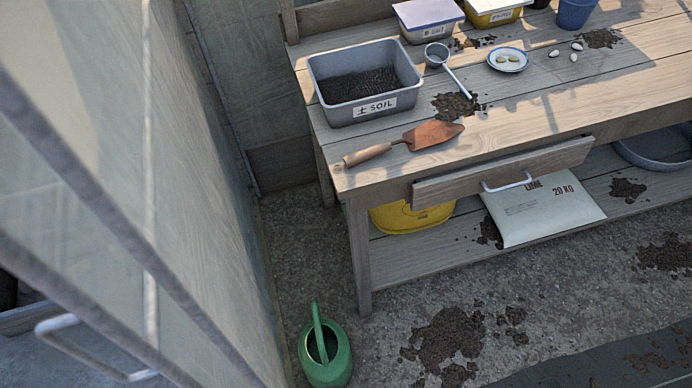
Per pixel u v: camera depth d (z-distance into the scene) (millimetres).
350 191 981
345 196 991
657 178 1656
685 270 1641
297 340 1591
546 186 1594
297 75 1226
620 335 1520
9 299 1722
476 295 1643
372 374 1503
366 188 989
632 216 1795
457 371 1487
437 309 1622
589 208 1548
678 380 1421
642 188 1632
